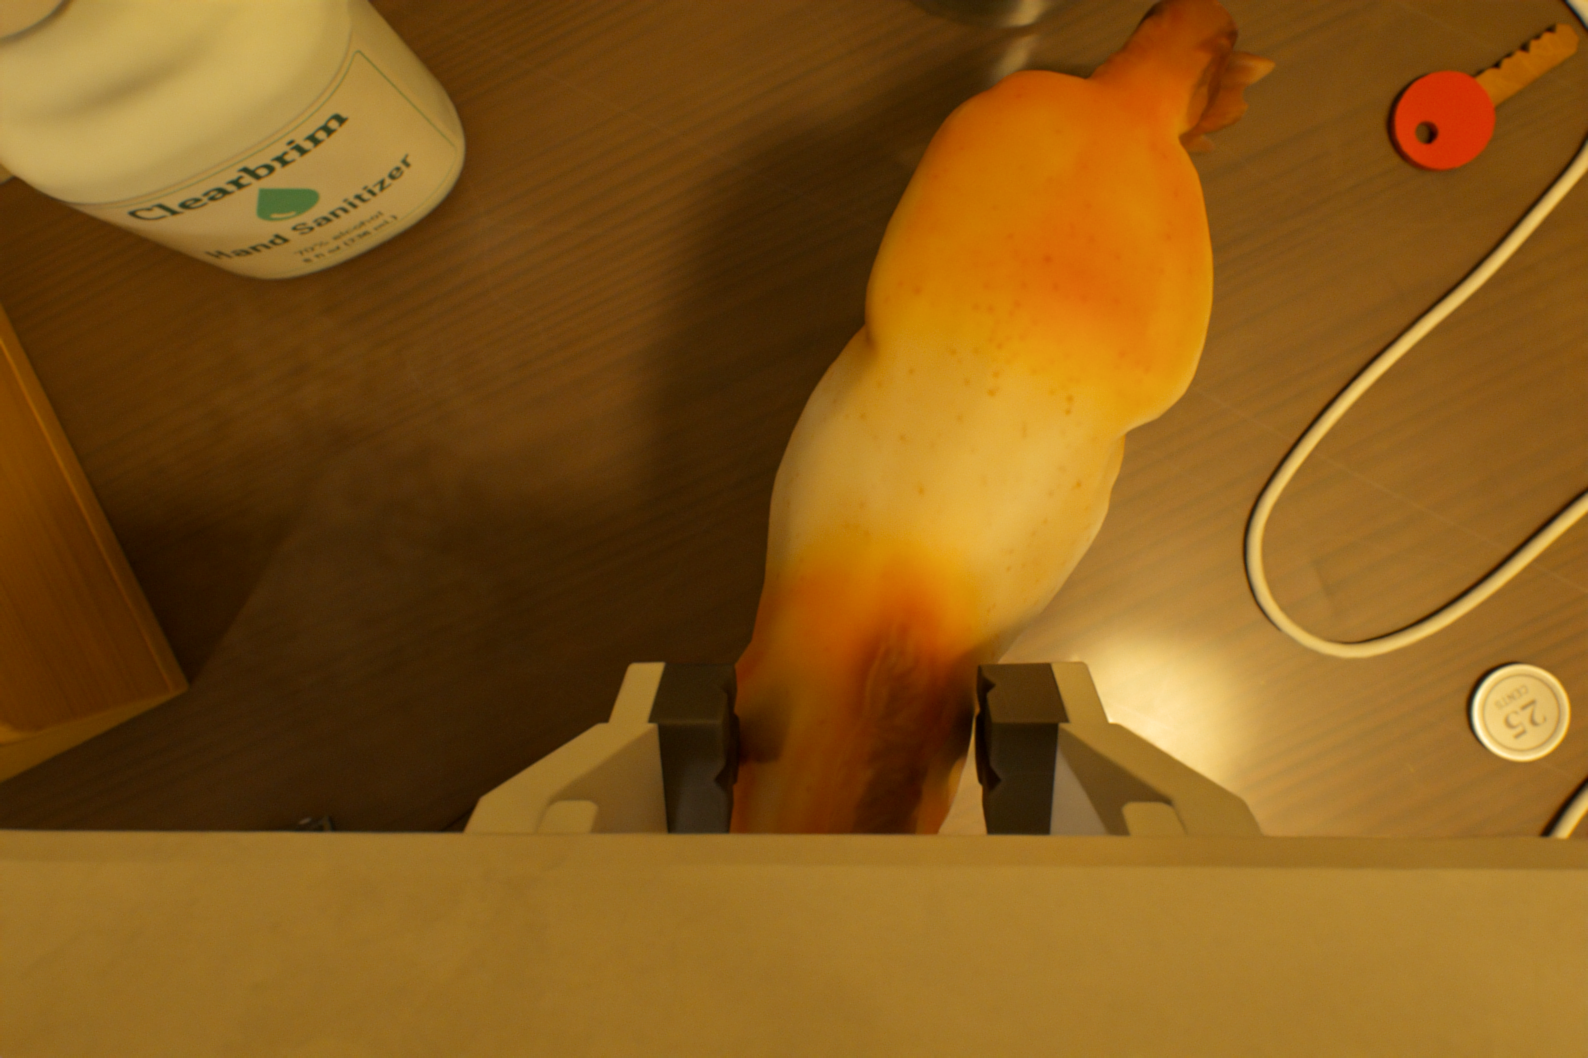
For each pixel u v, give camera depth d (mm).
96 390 277
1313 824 275
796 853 102
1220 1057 81
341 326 276
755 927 94
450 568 276
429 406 276
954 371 151
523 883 99
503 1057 83
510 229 276
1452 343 274
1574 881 96
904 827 141
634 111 276
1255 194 274
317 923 95
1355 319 274
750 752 156
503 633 276
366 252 276
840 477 159
